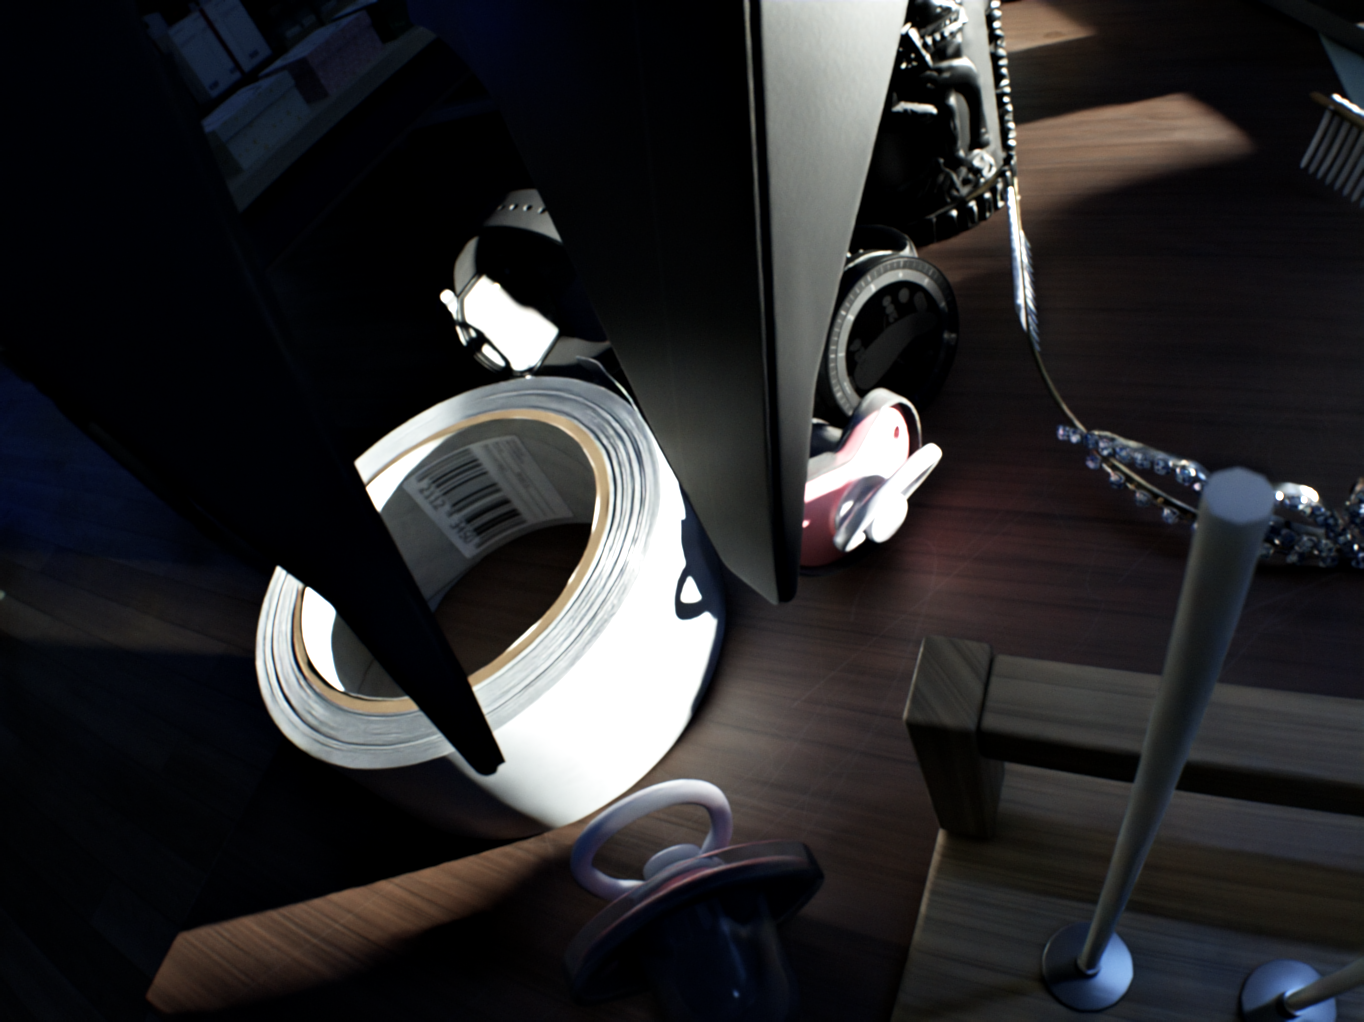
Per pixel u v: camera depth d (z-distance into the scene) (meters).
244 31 1.417
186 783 1.490
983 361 0.232
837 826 0.164
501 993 0.162
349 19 1.371
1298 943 0.114
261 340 0.052
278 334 0.053
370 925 0.181
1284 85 0.273
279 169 1.247
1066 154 0.284
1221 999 0.113
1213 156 0.258
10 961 1.339
